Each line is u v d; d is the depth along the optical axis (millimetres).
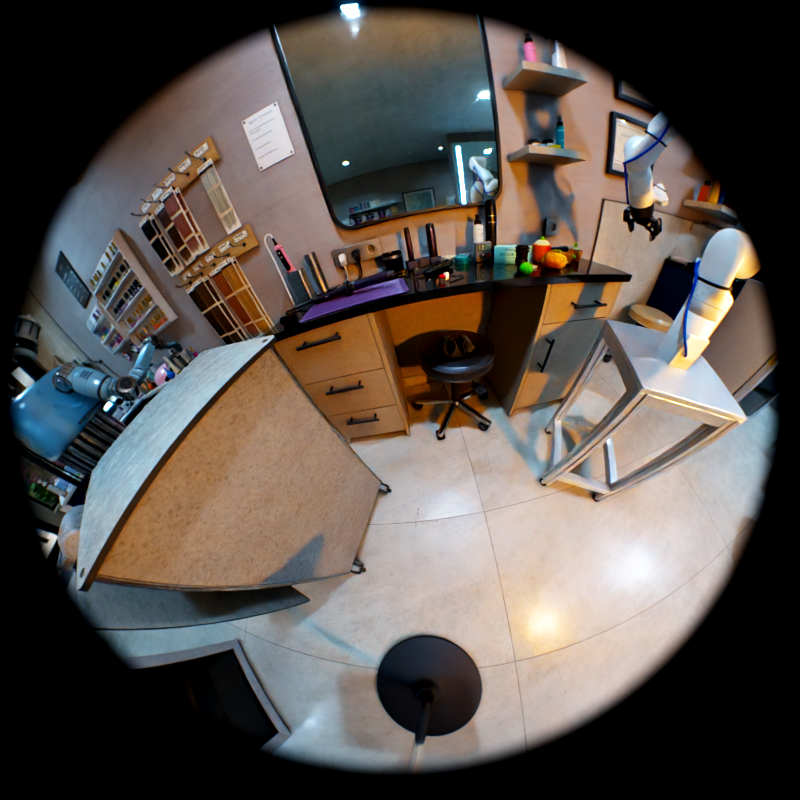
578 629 287
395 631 450
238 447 255
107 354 891
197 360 399
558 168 437
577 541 500
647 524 404
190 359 945
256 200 535
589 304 509
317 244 716
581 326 578
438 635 417
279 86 233
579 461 486
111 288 543
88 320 619
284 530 331
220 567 192
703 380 185
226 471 233
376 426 995
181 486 168
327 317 536
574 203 528
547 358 644
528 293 591
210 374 270
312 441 424
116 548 78
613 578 349
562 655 247
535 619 369
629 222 320
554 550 513
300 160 457
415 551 664
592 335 604
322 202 590
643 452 596
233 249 648
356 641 434
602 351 469
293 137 387
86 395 320
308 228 660
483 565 563
